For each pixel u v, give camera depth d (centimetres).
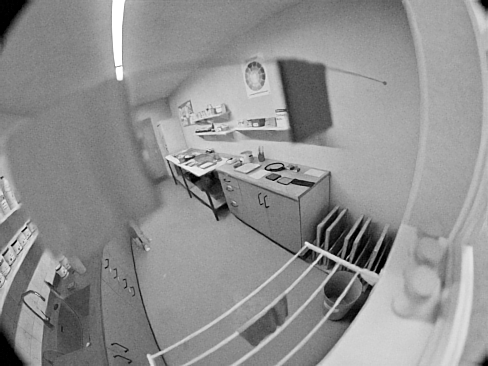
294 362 85.2
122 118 14.5
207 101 289.8
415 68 64.5
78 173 12.0
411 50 59.5
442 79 22.8
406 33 54.6
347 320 105.3
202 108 315.8
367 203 143.4
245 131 242.5
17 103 42.3
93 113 12.8
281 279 164.2
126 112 14.9
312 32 106.8
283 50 137.5
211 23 118.2
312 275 159.4
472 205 23.1
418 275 23.3
